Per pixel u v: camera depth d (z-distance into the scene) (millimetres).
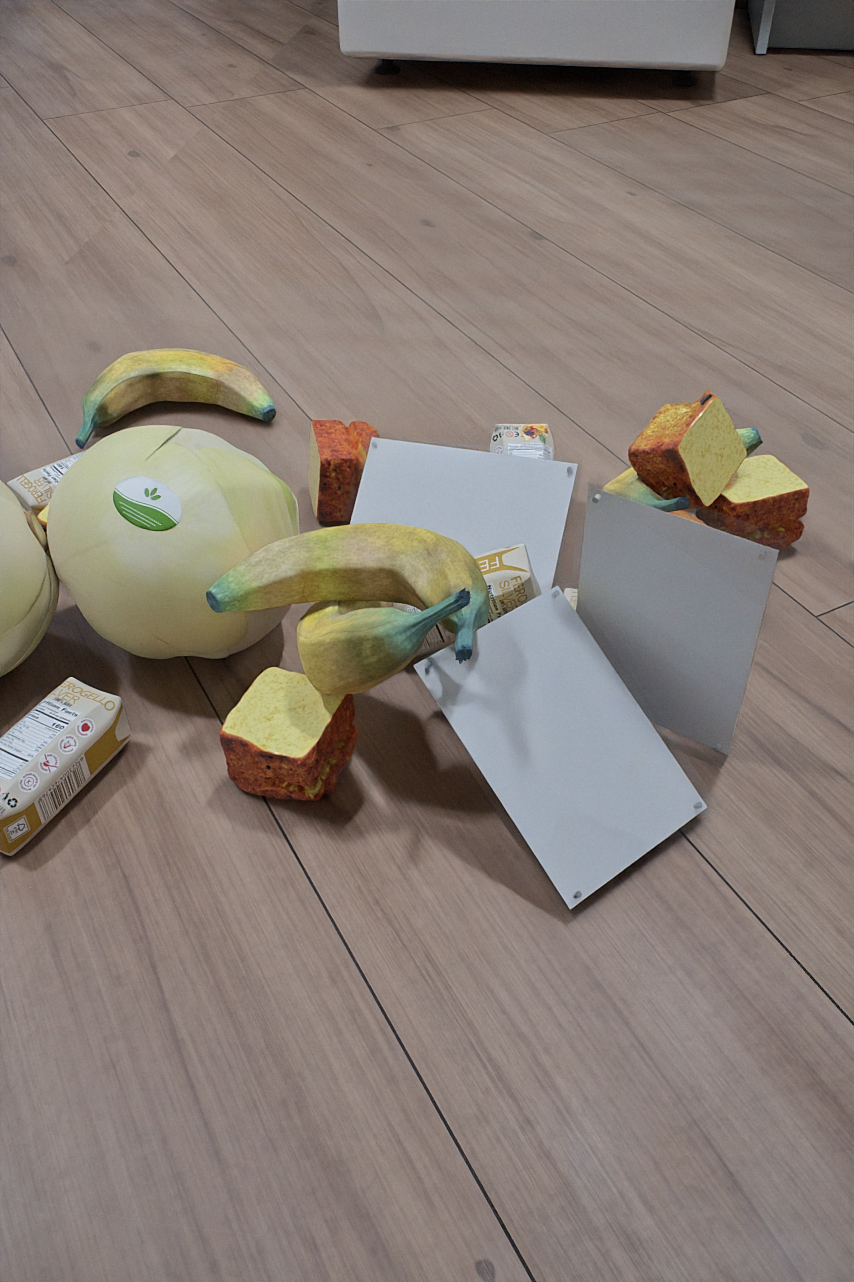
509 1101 500
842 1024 527
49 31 1927
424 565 596
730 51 1794
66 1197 471
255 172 1396
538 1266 449
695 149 1446
